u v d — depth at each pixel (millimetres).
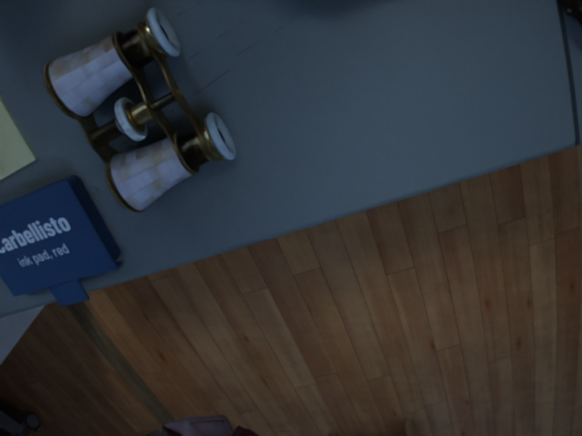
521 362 1337
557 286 1179
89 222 258
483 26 204
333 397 1458
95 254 269
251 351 1369
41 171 262
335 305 1255
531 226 1089
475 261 1154
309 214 264
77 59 198
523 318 1243
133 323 1348
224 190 260
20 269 281
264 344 1350
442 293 1213
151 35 193
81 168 259
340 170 249
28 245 270
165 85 231
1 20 215
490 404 1448
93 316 1348
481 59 212
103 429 1677
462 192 1058
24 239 267
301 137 241
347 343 1326
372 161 245
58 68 198
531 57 209
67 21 215
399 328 1285
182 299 1283
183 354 1400
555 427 1516
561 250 1118
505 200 1059
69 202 252
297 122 237
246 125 240
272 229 271
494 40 207
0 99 237
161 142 226
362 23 209
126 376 1479
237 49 220
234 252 1188
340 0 204
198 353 1392
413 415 1490
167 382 1479
